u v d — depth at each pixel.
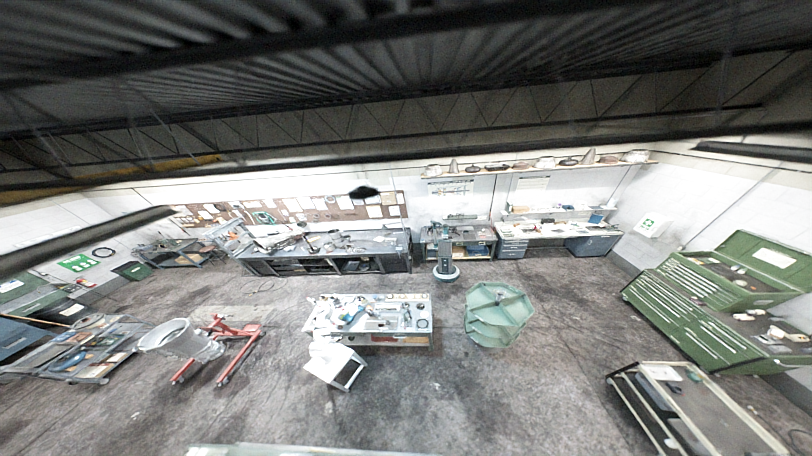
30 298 3.937
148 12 0.613
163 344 2.411
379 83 2.180
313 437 2.322
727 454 1.535
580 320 3.305
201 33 0.758
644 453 2.012
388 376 2.814
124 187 4.475
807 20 1.278
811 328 2.095
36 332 3.559
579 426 2.219
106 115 2.400
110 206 4.880
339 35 0.823
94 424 2.609
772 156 1.389
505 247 4.470
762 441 1.577
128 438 2.454
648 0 0.727
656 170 3.427
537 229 4.328
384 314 2.821
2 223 3.792
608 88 2.915
